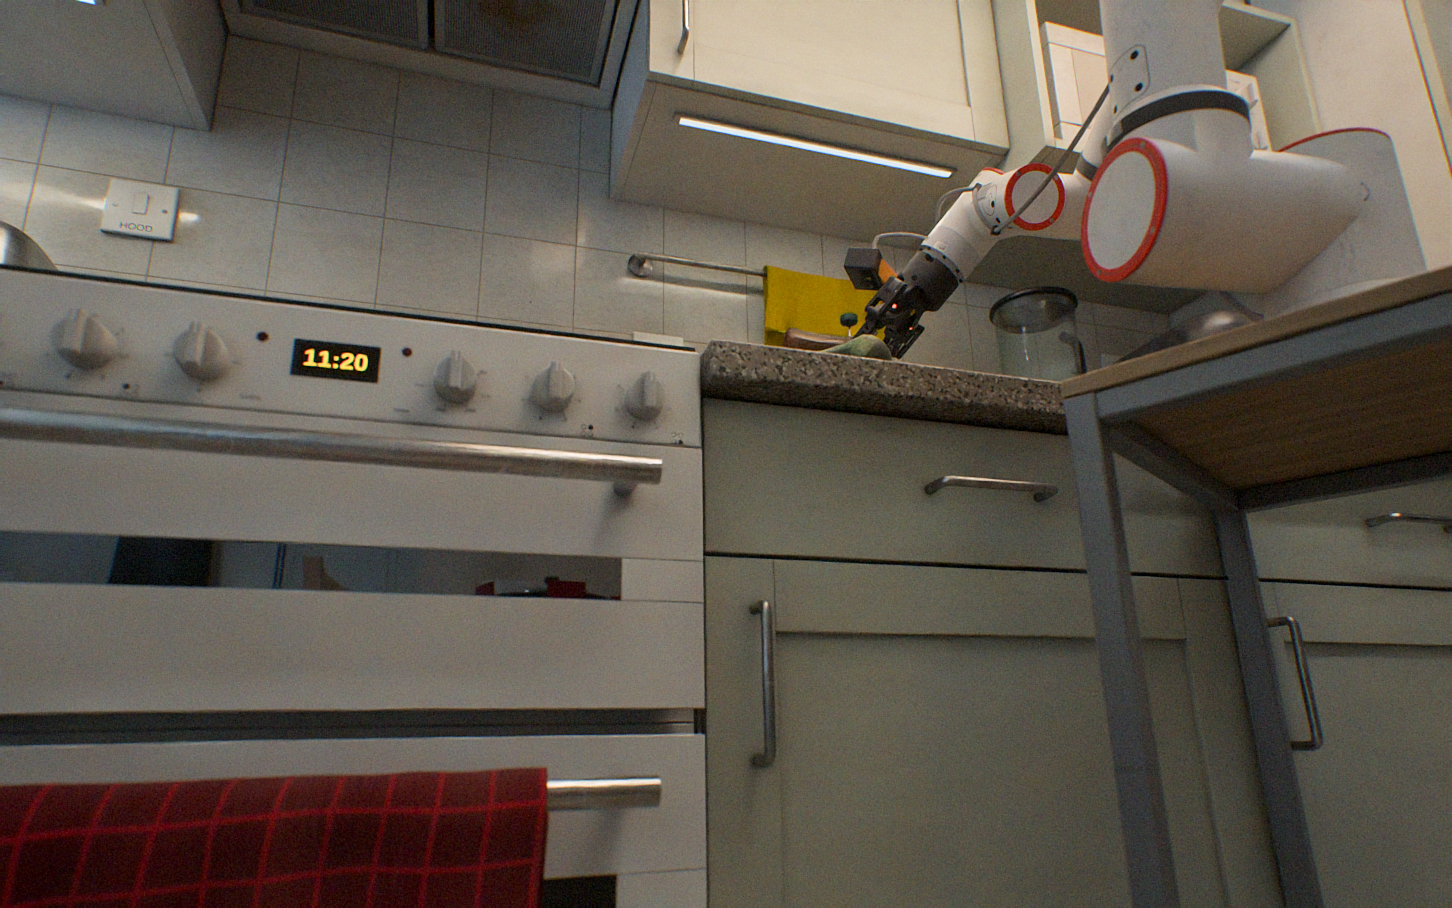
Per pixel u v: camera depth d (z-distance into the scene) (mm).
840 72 1350
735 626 771
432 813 565
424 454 637
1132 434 725
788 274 1521
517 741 659
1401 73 1425
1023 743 834
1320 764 937
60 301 657
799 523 818
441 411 723
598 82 1513
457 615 671
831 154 1409
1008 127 1420
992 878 787
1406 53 1421
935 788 794
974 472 895
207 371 662
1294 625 925
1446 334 538
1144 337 1817
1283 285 742
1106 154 764
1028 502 906
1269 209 696
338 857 547
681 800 684
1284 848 858
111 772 577
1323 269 715
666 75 1239
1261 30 1615
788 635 791
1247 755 903
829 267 1617
